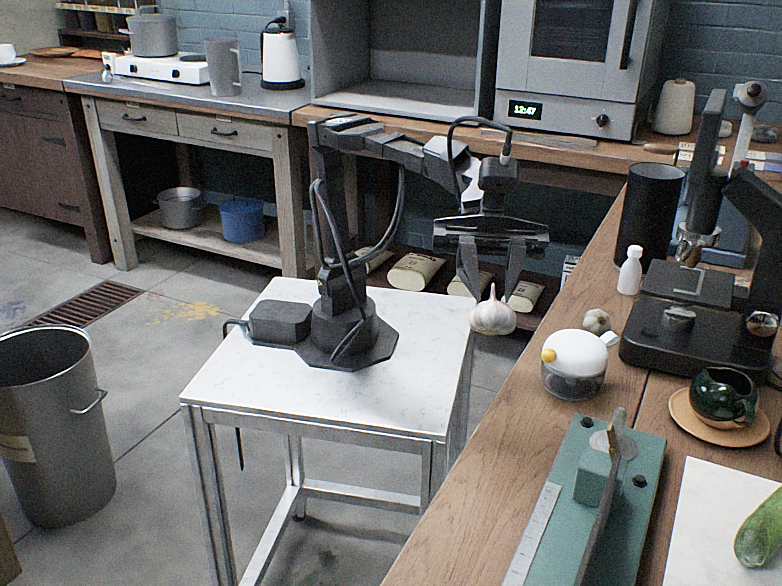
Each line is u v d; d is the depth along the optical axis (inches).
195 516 78.40
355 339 52.09
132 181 136.42
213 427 51.12
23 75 118.92
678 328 42.57
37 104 123.13
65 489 74.72
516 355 107.48
